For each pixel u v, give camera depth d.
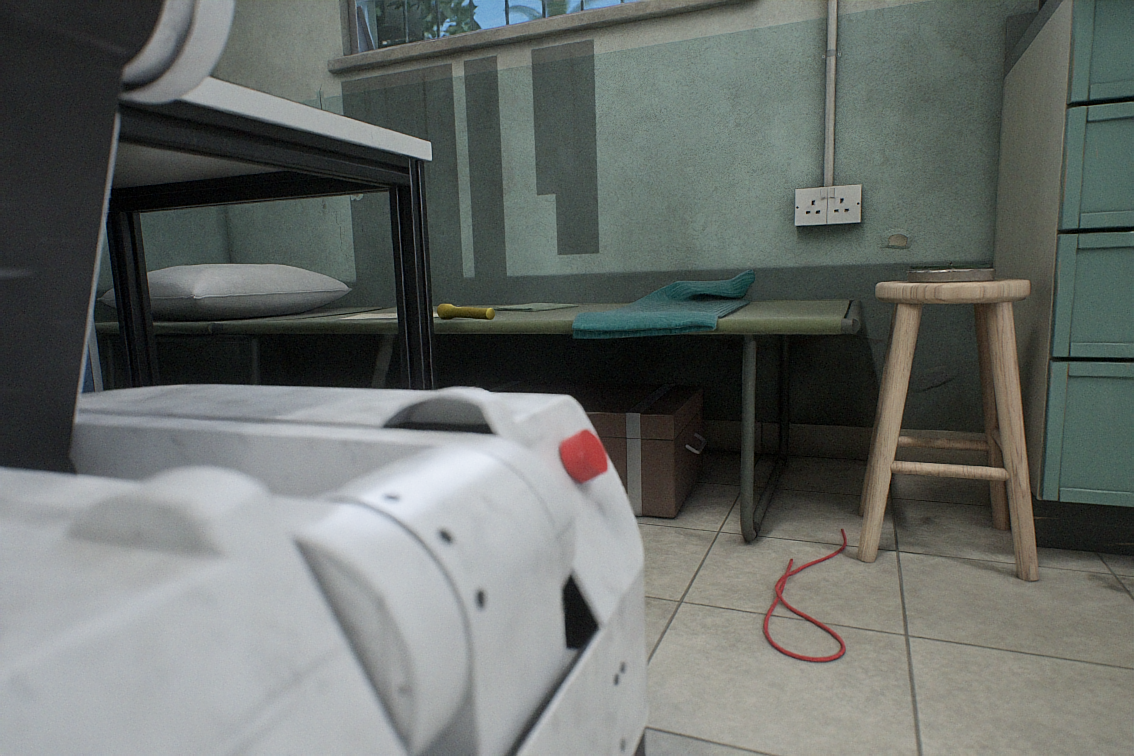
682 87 1.803
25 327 0.497
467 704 0.339
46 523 0.323
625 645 0.533
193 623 0.250
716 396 1.890
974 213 1.601
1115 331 1.052
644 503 1.404
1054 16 1.122
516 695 0.379
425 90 2.084
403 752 0.297
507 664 0.369
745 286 1.716
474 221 2.088
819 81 1.681
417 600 0.308
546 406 0.572
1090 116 1.021
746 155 1.769
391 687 0.302
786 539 1.274
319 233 2.311
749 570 1.149
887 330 1.706
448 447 0.445
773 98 1.725
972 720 0.756
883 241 1.679
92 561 0.276
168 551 0.283
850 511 1.406
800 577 1.116
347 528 0.319
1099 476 1.087
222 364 2.461
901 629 0.948
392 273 2.226
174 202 1.364
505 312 1.809
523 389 1.719
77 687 0.212
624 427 1.394
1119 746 0.708
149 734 0.222
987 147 1.572
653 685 0.839
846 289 1.727
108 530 0.294
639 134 1.863
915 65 1.601
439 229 2.137
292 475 0.505
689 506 1.469
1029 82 1.285
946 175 1.610
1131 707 0.768
